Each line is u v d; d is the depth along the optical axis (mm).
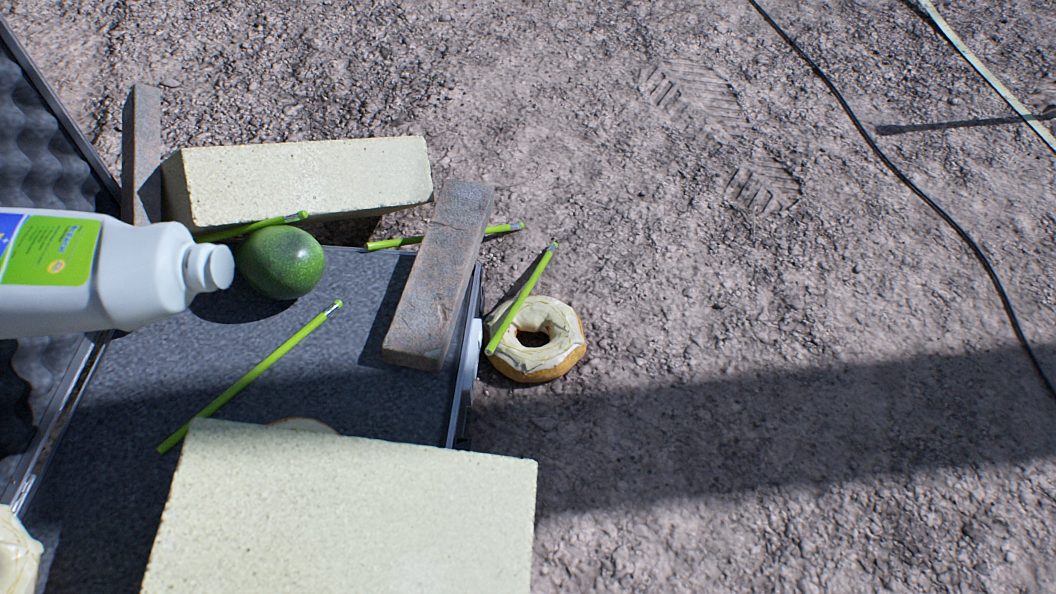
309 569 524
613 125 1025
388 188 806
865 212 937
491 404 776
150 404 687
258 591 512
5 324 538
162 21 1151
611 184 960
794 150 1000
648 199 946
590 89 1068
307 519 539
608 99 1056
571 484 727
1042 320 845
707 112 1042
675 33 1146
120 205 778
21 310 529
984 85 1082
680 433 760
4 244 549
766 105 1052
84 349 718
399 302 731
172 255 532
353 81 1073
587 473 734
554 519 707
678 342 823
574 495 721
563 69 1089
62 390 692
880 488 728
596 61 1105
